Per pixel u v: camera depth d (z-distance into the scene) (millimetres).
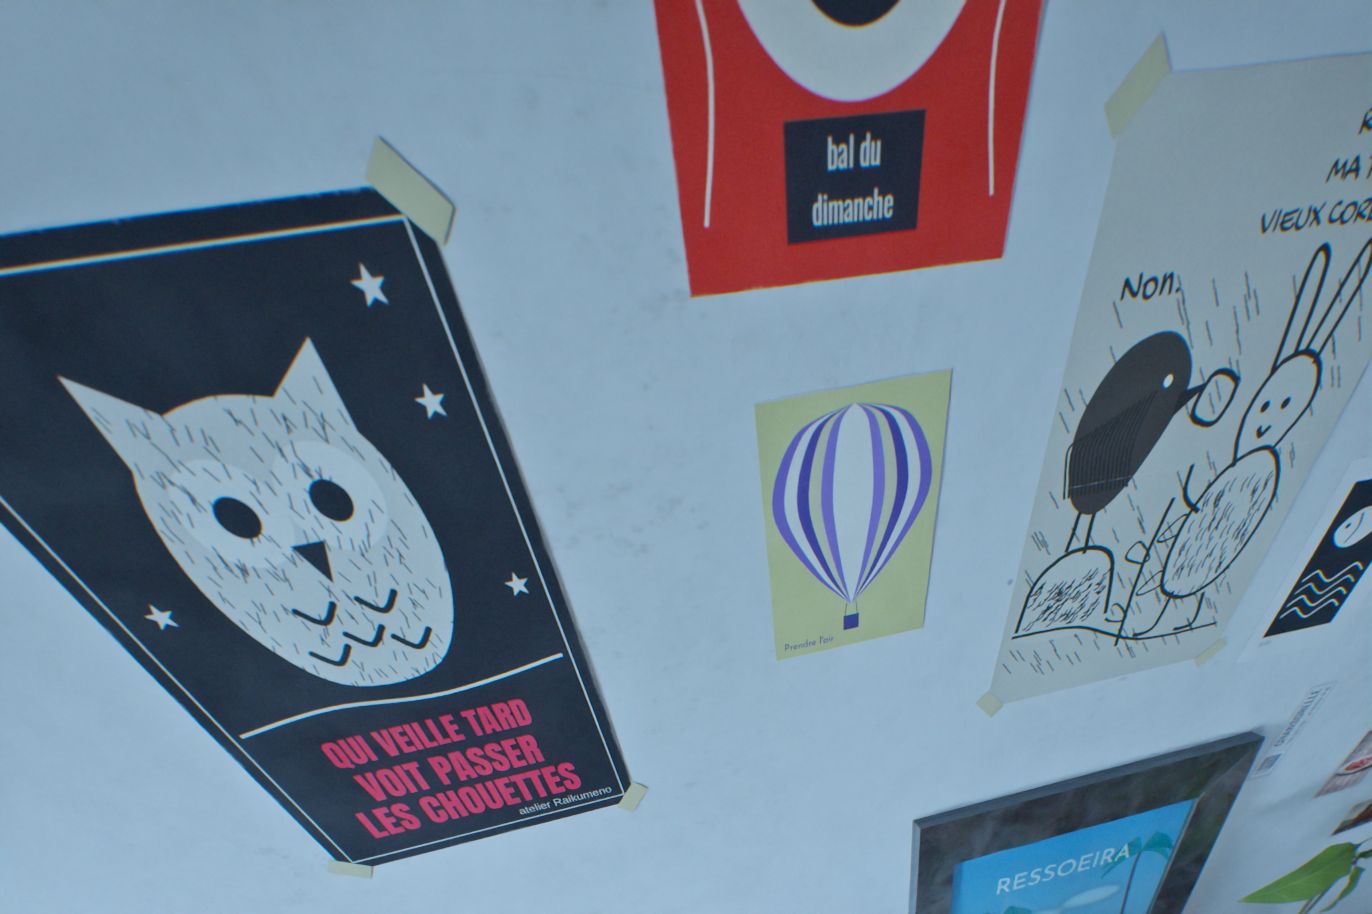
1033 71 306
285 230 277
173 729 420
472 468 359
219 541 351
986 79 303
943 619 526
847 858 735
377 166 271
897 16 281
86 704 394
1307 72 333
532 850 589
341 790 486
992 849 764
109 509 329
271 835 500
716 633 478
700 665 494
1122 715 683
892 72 293
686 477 394
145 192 260
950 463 433
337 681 426
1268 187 365
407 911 602
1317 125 350
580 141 283
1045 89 312
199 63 242
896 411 399
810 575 463
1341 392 474
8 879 465
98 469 316
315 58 248
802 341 359
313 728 444
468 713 469
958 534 474
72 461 312
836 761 614
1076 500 478
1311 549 580
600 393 351
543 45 261
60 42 231
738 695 525
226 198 267
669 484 394
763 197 311
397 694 444
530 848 586
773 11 270
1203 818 835
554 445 363
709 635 478
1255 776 854
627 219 305
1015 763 692
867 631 513
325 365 312
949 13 284
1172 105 328
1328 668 724
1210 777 784
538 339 327
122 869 485
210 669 398
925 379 390
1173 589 571
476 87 264
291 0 238
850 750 608
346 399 323
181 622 375
